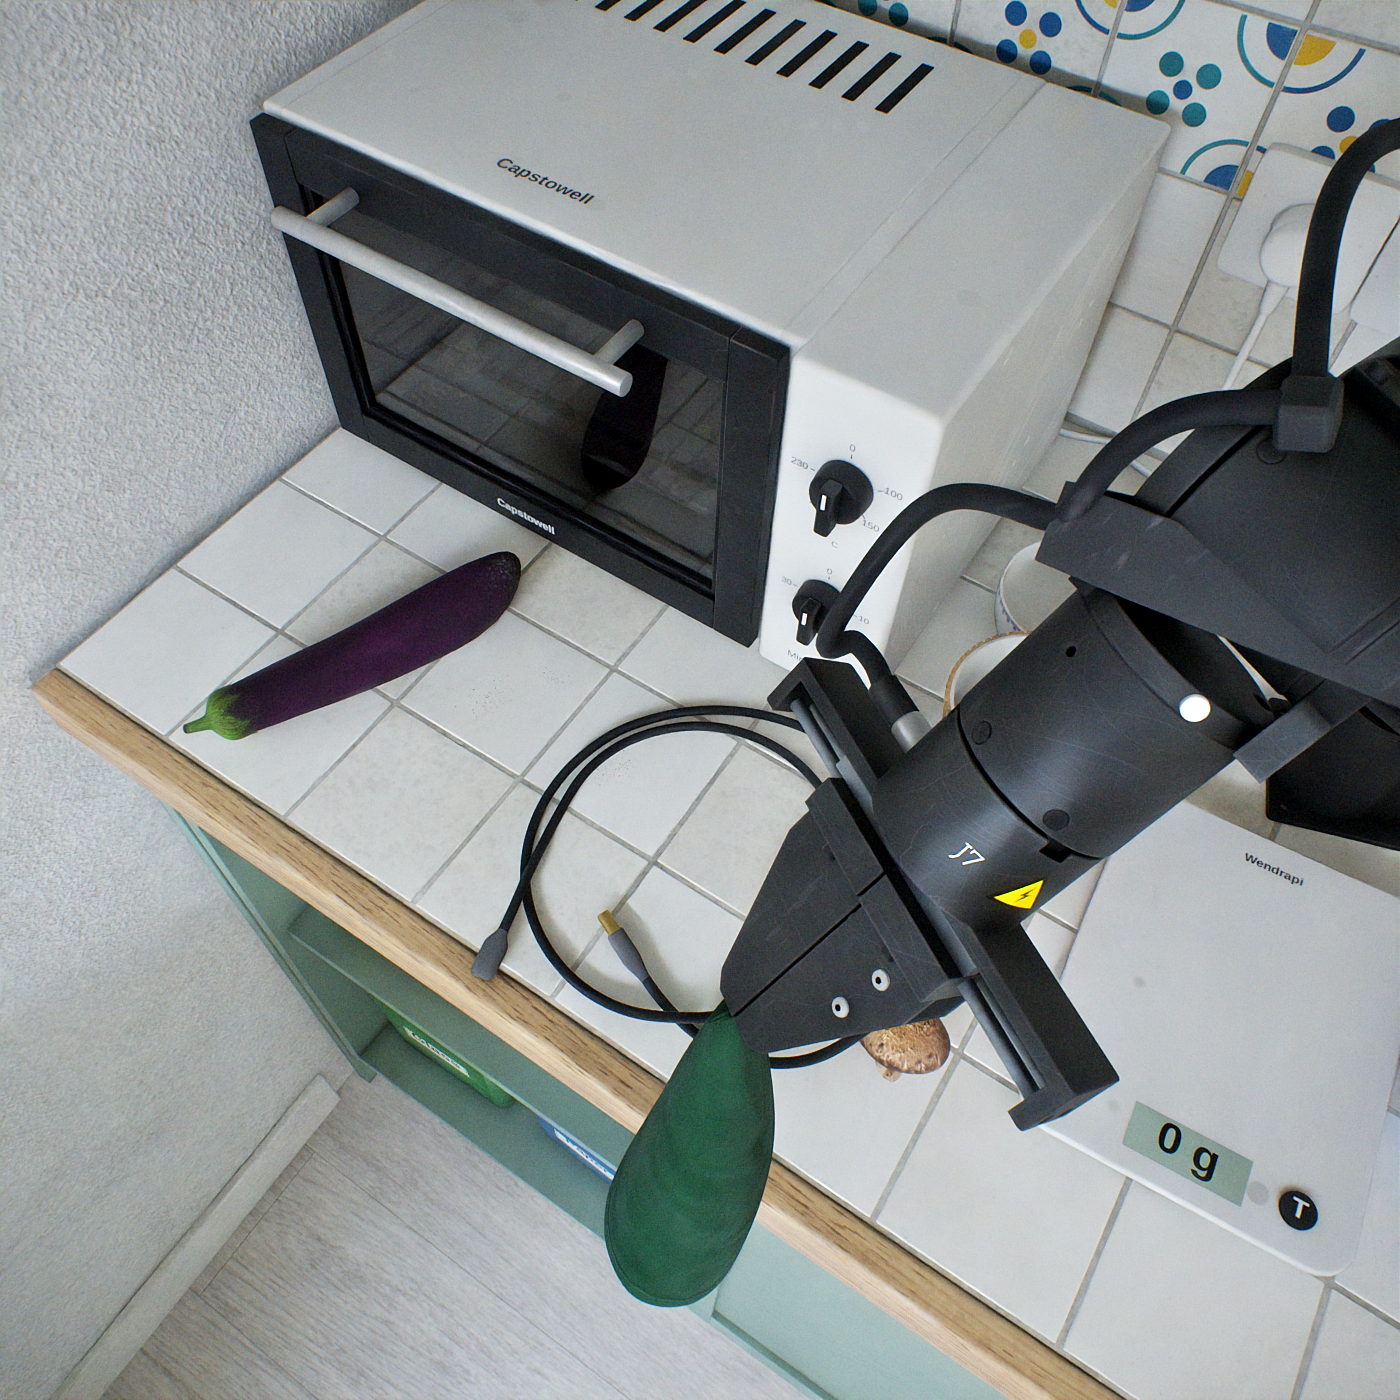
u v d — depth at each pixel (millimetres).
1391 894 685
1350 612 251
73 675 751
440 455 796
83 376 685
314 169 655
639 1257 483
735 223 608
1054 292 601
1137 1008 625
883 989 343
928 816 317
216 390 777
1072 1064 308
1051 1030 313
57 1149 1026
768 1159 500
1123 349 837
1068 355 732
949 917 328
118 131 631
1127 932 649
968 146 652
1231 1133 590
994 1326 555
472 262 634
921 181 633
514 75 683
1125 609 285
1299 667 260
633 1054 624
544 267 604
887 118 666
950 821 313
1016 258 597
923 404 536
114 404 713
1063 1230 580
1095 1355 550
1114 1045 613
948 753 316
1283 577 259
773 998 373
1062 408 818
